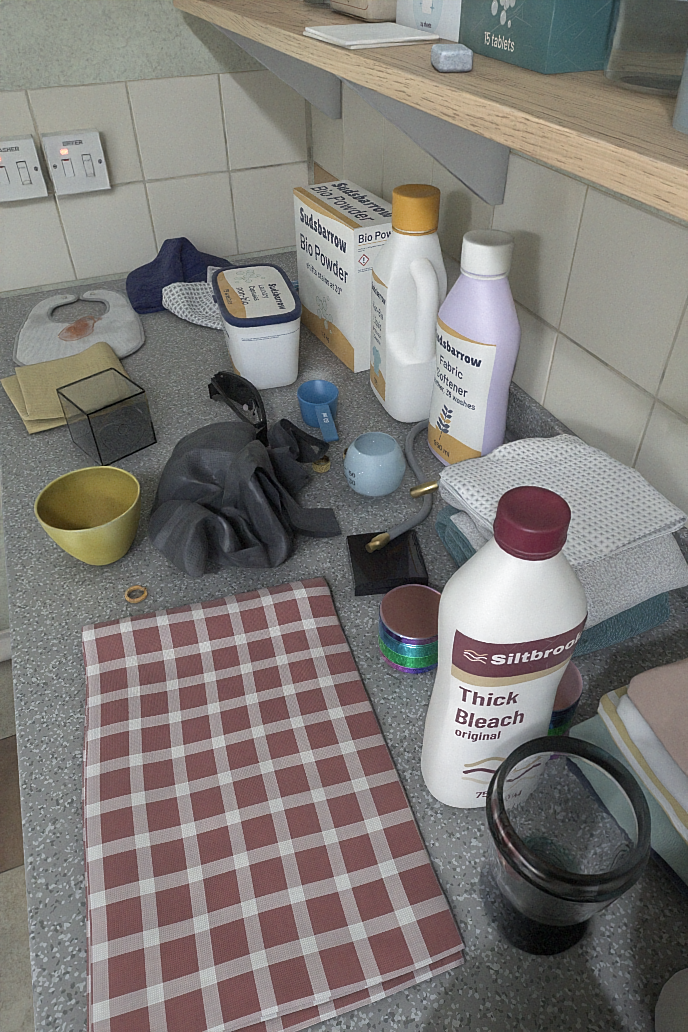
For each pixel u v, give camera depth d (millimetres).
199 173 1241
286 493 735
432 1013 419
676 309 606
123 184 1205
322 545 731
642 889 471
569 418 785
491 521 595
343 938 444
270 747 548
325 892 466
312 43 618
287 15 768
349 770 532
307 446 789
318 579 677
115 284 1256
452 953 438
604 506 606
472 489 622
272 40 707
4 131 1094
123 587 688
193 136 1201
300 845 490
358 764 536
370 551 691
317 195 974
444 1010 420
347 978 426
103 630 619
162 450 864
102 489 734
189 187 1248
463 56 475
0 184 1107
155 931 448
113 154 1171
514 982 431
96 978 428
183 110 1172
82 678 606
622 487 623
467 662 401
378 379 919
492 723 441
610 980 431
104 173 1154
